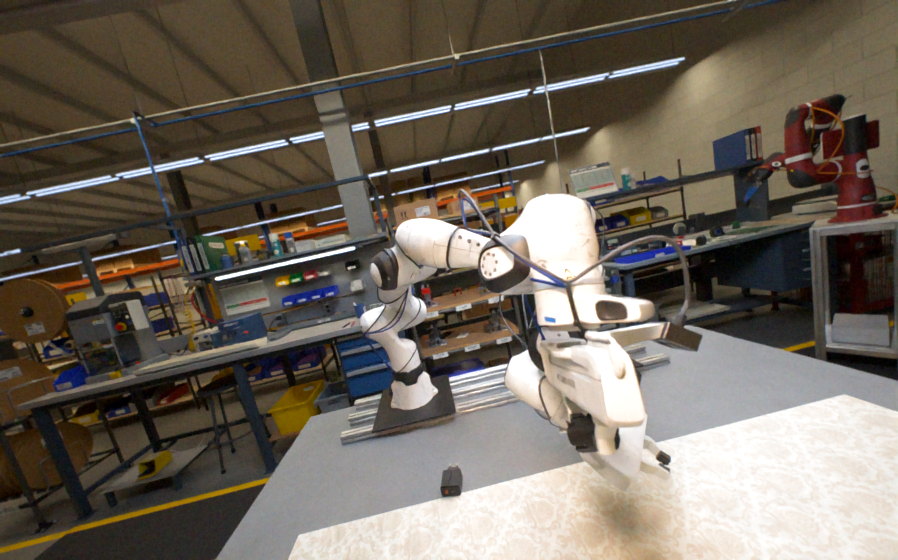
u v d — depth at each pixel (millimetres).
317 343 2000
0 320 1983
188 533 1665
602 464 479
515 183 12579
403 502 691
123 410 3545
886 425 610
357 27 5752
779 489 533
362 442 963
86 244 2056
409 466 805
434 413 973
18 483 2032
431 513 645
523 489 652
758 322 2618
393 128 10559
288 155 10824
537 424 857
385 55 6714
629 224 3692
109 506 2090
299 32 2607
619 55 5776
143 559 1558
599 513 563
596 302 326
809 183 1791
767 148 3762
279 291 2532
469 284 2966
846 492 504
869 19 2780
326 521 687
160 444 2635
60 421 3633
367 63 6844
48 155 7585
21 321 1993
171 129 7665
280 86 6958
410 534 607
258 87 6820
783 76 3458
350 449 940
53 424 1968
